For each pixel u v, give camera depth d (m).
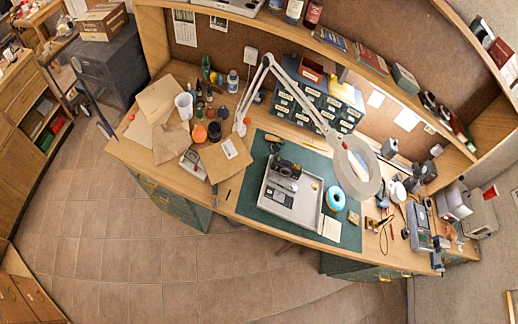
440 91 0.600
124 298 1.002
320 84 0.735
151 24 0.714
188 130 0.741
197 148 0.733
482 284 0.633
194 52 0.917
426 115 0.543
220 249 1.344
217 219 1.449
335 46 0.570
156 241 1.260
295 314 1.198
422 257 0.665
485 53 0.287
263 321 1.146
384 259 0.640
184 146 0.712
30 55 0.782
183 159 0.672
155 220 1.332
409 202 0.760
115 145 0.660
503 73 0.295
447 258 0.841
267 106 0.917
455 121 0.615
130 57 0.696
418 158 0.926
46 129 1.312
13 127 0.756
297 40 0.556
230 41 0.824
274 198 0.680
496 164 0.652
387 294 1.333
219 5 0.539
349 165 0.456
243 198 0.669
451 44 0.451
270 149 0.791
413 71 0.612
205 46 0.876
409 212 0.745
